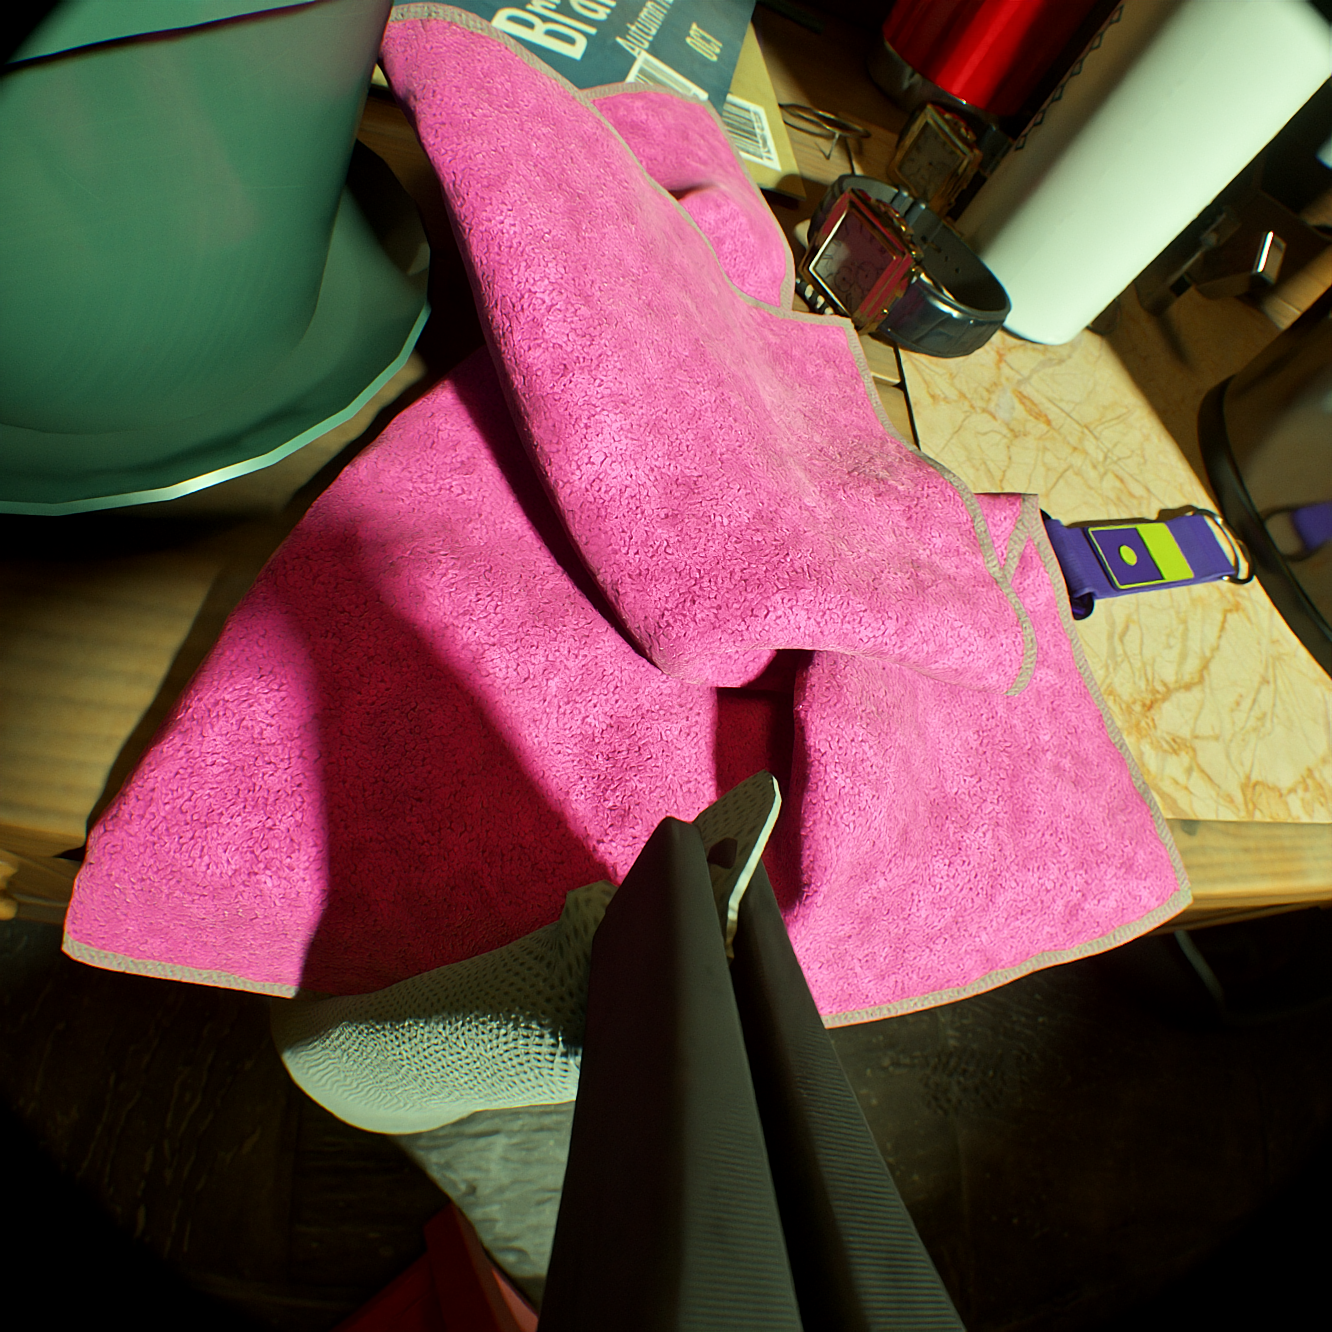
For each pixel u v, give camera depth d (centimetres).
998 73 33.2
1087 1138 101.4
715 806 7.9
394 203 18.0
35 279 9.6
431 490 15.4
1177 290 33.3
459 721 12.9
